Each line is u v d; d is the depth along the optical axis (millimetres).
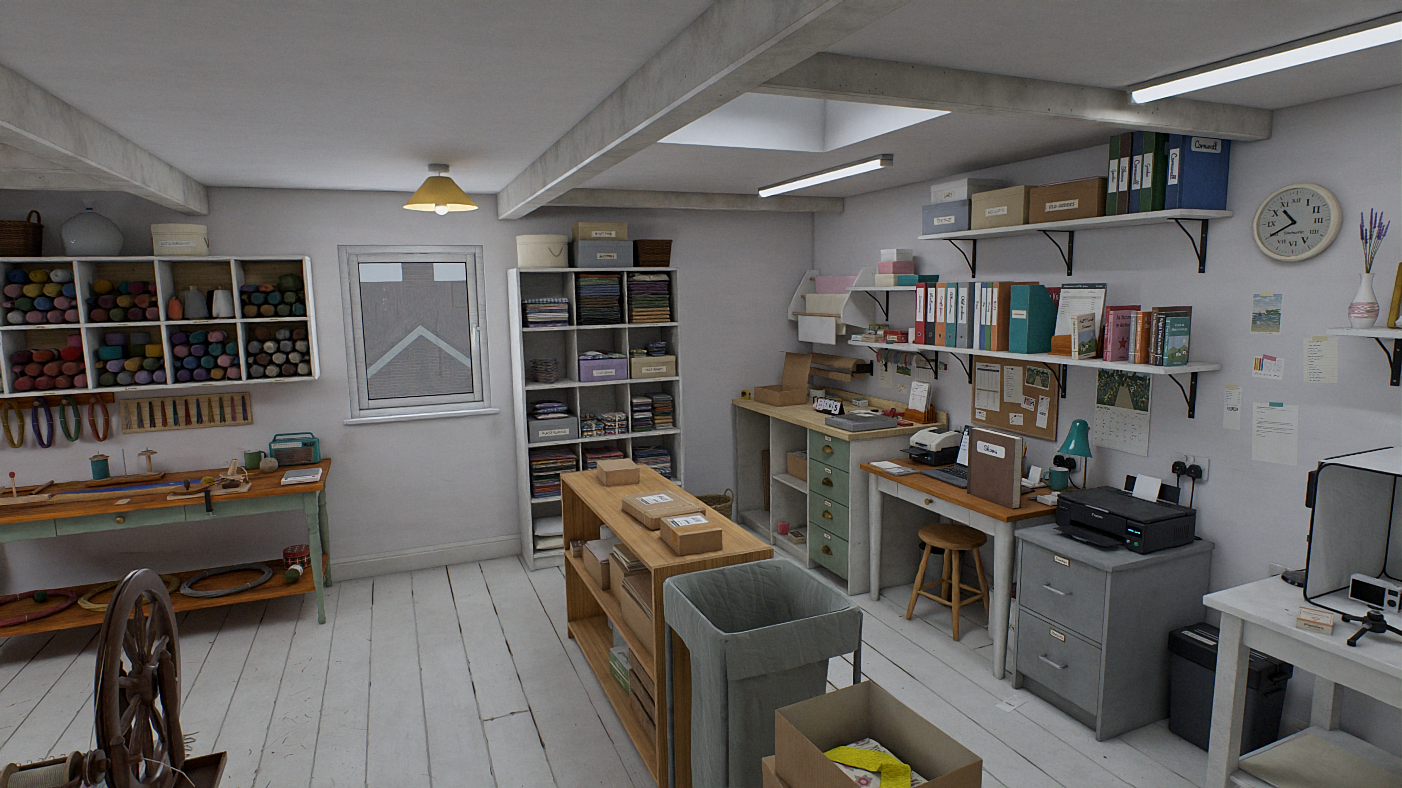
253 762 2662
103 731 1569
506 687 3153
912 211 4310
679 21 1612
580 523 3538
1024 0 1518
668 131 2035
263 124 2499
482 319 4536
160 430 3923
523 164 3414
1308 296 2474
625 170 3645
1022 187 3205
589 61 1885
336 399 4247
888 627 3645
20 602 3603
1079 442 3155
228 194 3926
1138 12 1592
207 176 3554
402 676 3254
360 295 4295
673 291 4659
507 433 4646
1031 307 3223
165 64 1825
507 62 1879
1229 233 2696
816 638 1935
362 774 2590
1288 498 2572
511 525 4725
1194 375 2847
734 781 1985
